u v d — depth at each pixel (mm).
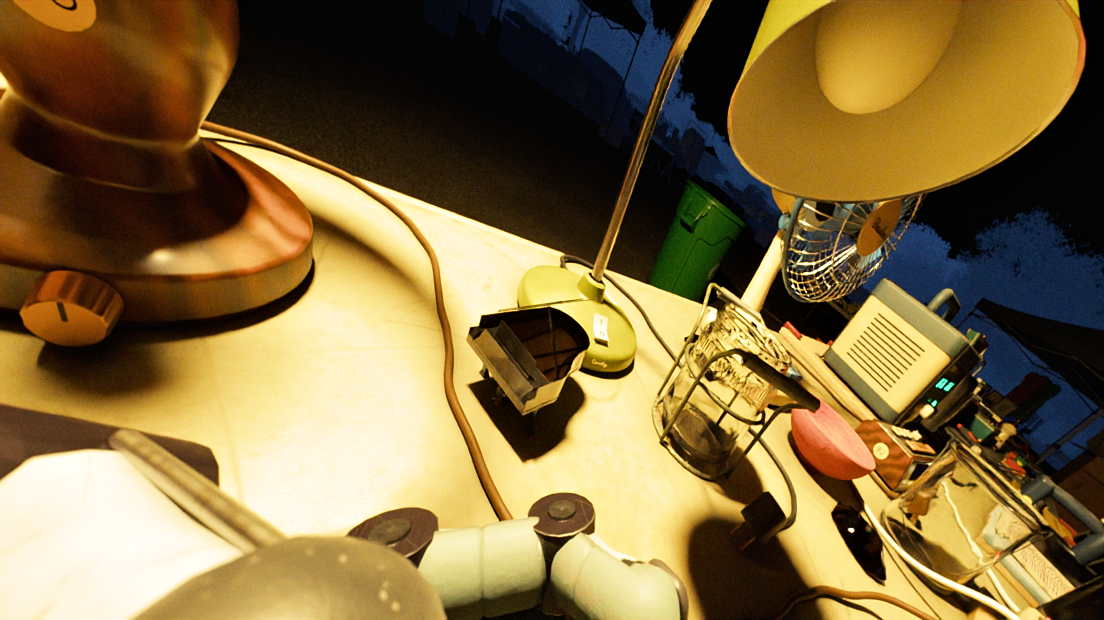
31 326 139
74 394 144
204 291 179
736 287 5541
